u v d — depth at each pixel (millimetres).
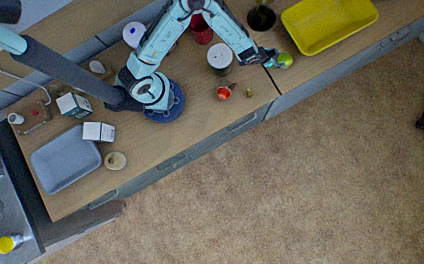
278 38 1035
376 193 1745
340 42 1007
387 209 1726
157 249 1859
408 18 989
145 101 837
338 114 1829
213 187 1866
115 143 1059
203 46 1065
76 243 1928
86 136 956
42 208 1152
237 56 738
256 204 1820
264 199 1818
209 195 1862
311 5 1000
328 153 1807
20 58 494
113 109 871
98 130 954
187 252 1834
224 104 1029
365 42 996
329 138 1817
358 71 1848
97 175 1052
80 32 938
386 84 1817
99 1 858
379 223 1722
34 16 659
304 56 1016
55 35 894
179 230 1857
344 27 1005
